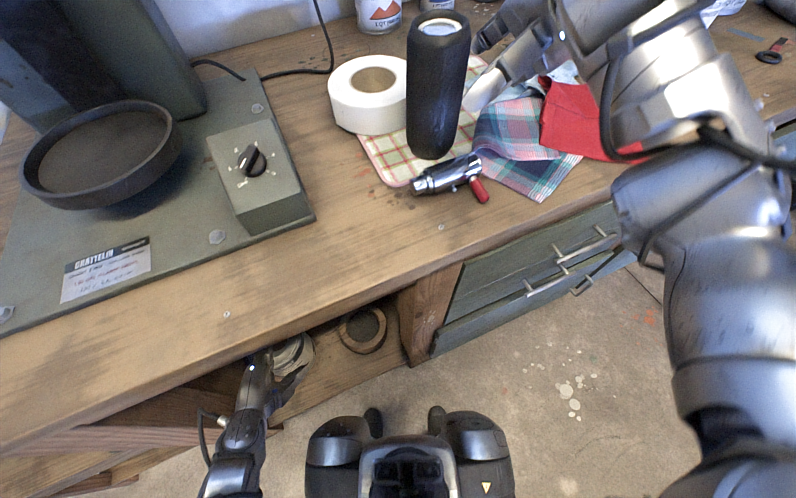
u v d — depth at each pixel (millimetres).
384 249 409
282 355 909
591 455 1011
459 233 416
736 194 159
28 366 355
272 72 652
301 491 1005
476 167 432
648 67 174
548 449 1026
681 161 178
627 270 1343
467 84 569
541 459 1013
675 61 168
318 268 400
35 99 451
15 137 584
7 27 366
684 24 166
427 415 1097
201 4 641
